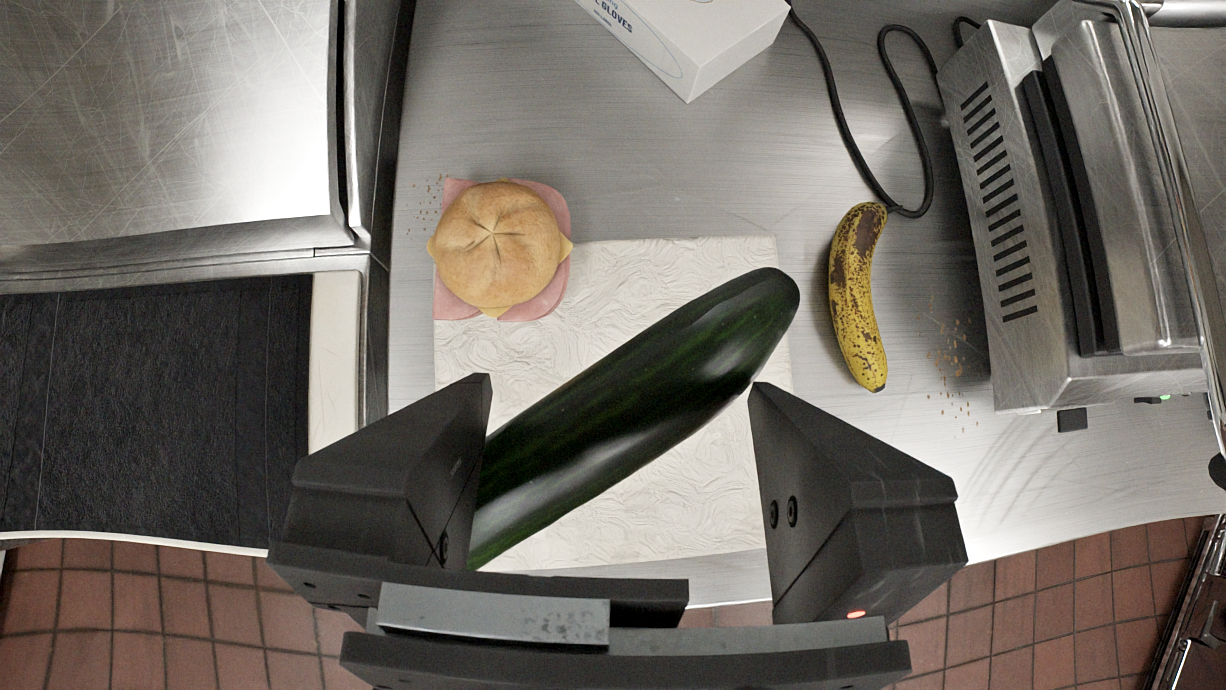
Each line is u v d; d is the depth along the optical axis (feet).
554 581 0.339
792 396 0.616
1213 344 0.997
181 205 1.447
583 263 1.759
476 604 0.327
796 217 1.828
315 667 4.164
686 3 1.693
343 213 1.594
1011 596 4.616
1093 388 1.371
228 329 1.586
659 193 1.810
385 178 1.845
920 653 4.491
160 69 1.342
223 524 1.494
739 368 0.648
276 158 1.448
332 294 1.639
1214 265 1.089
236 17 1.333
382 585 0.330
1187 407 1.838
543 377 1.700
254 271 1.675
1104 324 1.241
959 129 1.758
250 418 1.551
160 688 3.991
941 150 1.914
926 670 4.467
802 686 0.309
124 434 1.505
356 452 0.411
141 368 1.543
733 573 1.645
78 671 3.961
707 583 1.637
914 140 1.911
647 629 0.339
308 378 1.594
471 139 1.802
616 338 1.731
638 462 0.656
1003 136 1.534
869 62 1.952
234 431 1.541
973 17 2.046
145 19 1.302
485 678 0.299
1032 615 4.595
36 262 1.539
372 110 1.671
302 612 4.237
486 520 0.635
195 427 1.532
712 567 1.645
